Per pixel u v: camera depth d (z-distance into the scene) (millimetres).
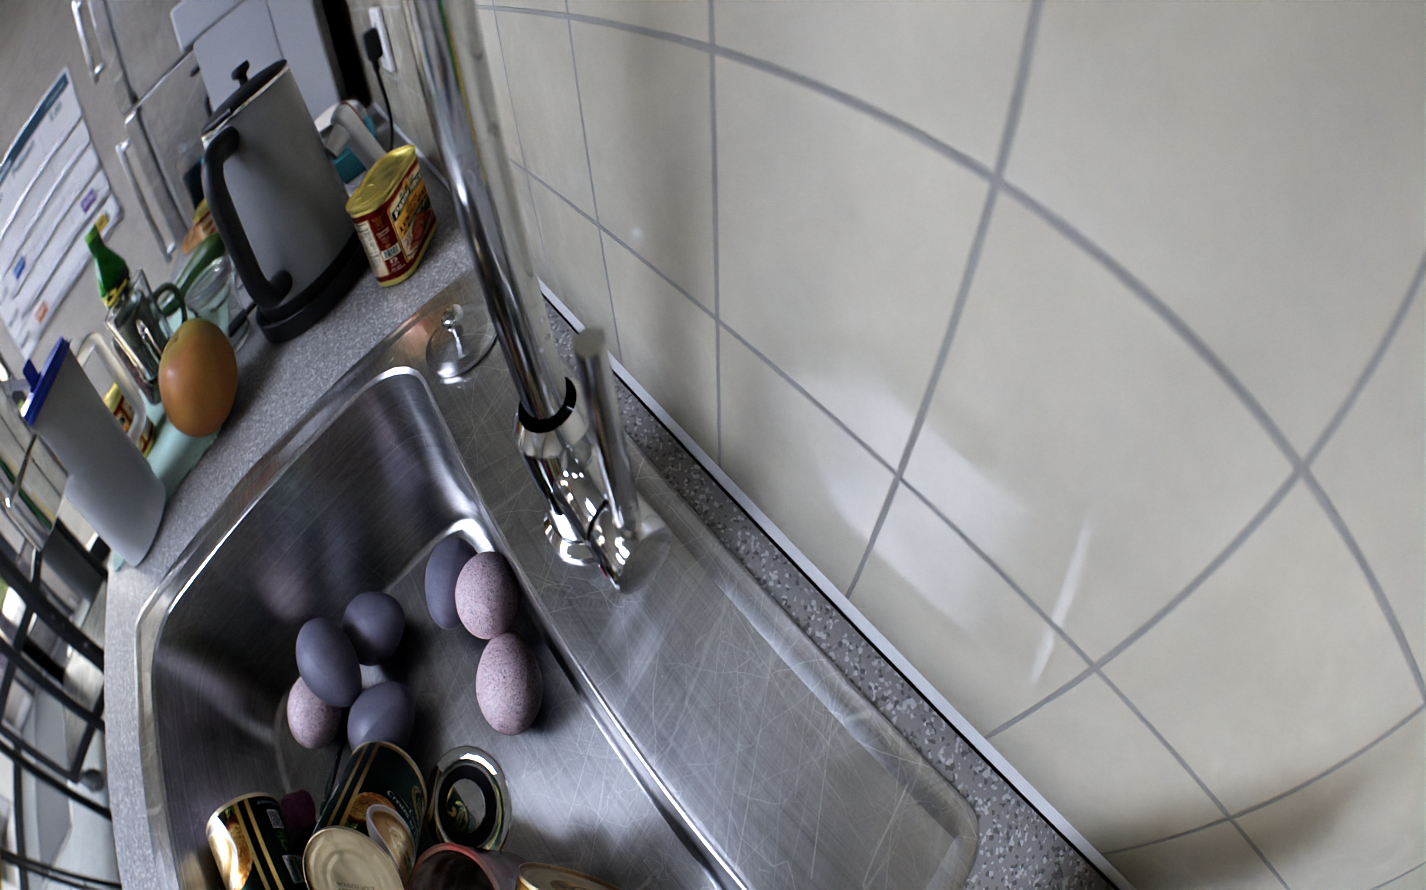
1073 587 127
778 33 121
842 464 199
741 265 188
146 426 312
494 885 232
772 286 180
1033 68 76
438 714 374
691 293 226
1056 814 179
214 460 313
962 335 126
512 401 331
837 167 131
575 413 217
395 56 481
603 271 290
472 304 381
